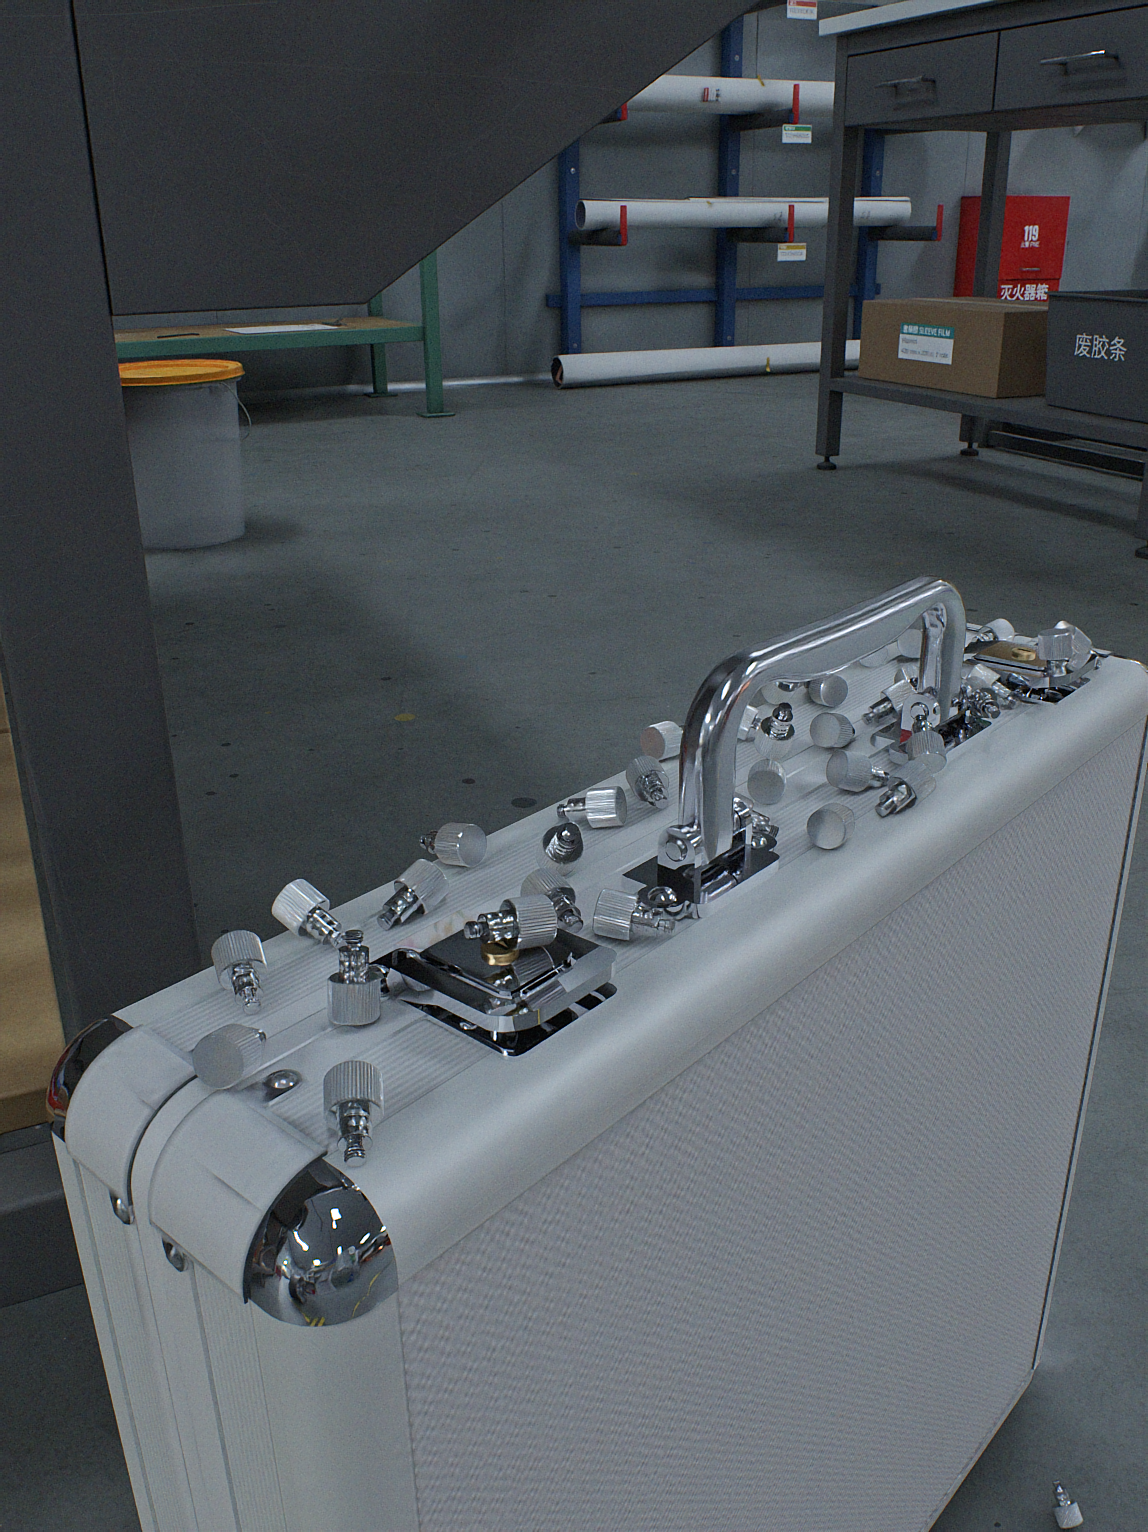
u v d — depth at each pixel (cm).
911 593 35.7
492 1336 24.8
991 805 37.6
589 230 419.9
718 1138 29.9
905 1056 37.4
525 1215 24.6
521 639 175.1
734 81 416.5
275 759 137.2
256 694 156.2
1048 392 236.2
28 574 38.2
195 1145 23.2
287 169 37.3
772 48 446.8
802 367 466.7
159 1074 24.8
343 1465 22.7
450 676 161.3
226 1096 24.0
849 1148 36.0
